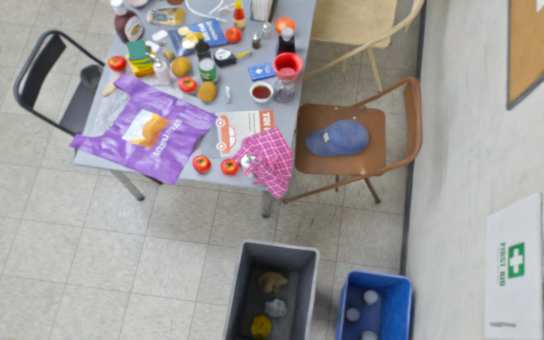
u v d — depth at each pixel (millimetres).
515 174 1431
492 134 1647
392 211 2633
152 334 2416
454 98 2119
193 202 2642
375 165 2237
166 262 2534
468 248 1689
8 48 2955
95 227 2593
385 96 2863
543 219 1079
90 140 1955
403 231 2581
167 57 2054
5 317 2438
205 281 2503
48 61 2163
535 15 1454
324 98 2856
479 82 1850
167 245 2563
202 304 2465
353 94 2866
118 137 1956
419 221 2339
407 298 2132
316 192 2427
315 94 2865
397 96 2864
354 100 2853
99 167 1927
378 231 2596
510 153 1487
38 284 2493
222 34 2103
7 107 2823
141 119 1977
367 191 2669
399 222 2613
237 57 2069
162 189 2665
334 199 2653
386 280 2241
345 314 2432
